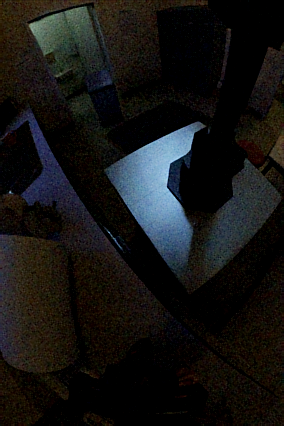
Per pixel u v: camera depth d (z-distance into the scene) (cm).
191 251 33.6
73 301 28.6
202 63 142.3
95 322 26.3
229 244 32.7
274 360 19.9
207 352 20.5
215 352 20.7
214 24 60.6
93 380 7.4
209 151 27.4
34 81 103.7
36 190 43.3
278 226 108.6
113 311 27.2
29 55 64.6
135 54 156.7
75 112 232.9
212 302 96.2
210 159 29.4
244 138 155.5
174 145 46.8
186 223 36.3
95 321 26.4
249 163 40.8
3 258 15.1
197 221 36.1
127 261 32.5
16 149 60.0
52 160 47.9
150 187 41.5
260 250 104.5
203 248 33.4
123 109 206.9
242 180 38.8
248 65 7.4
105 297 28.5
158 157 45.4
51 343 13.9
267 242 105.6
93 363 21.6
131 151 163.1
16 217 29.7
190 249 33.8
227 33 75.2
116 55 143.4
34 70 89.5
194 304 98.0
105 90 136.0
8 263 15.3
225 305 93.0
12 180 69.2
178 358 21.0
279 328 34.1
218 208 35.7
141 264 87.8
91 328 25.8
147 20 93.0
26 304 14.4
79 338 24.7
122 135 177.3
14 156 61.3
